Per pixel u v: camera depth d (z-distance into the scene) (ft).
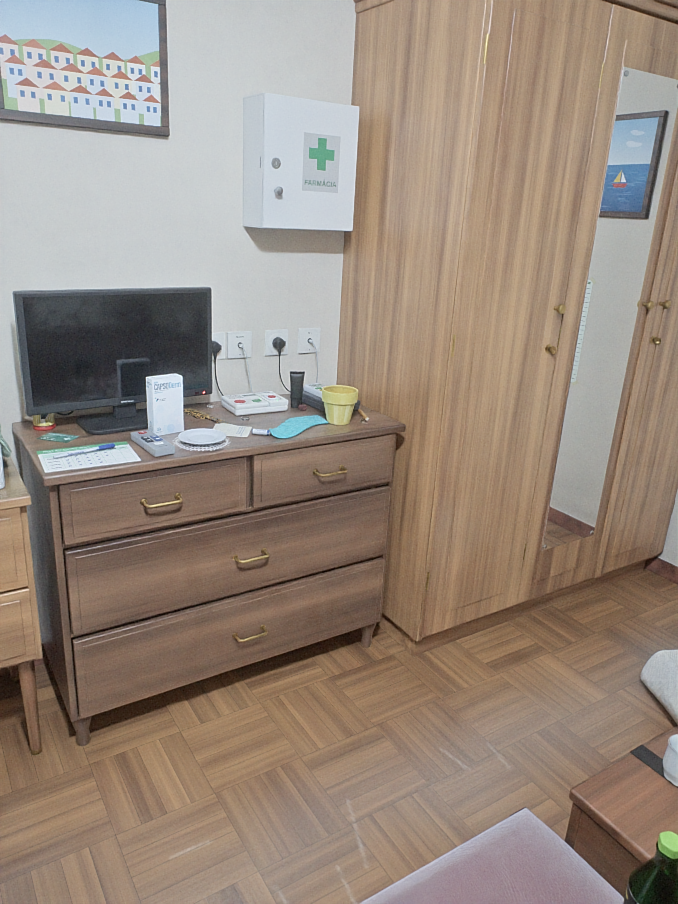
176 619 5.843
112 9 5.408
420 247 6.201
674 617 8.285
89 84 5.485
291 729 6.179
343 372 7.580
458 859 3.264
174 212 6.206
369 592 6.980
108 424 5.931
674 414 8.215
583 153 6.113
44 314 5.399
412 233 6.269
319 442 6.036
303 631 6.660
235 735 6.074
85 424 5.900
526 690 6.856
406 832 5.208
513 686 6.905
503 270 6.019
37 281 5.780
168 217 6.191
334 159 6.393
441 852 5.059
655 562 9.292
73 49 5.353
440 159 5.828
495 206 5.746
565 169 6.039
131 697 5.833
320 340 7.455
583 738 6.255
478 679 6.983
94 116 5.575
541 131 5.760
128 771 5.631
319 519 6.330
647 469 8.274
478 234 5.759
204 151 6.180
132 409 6.127
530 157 5.784
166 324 6.020
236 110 6.218
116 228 5.984
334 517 6.419
